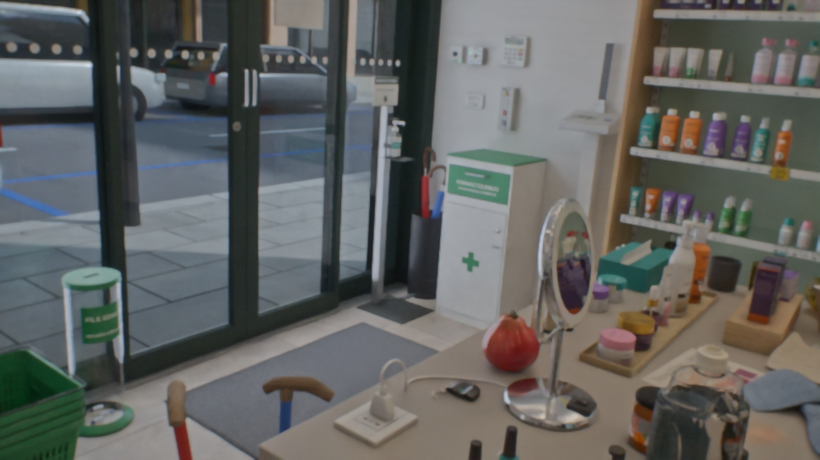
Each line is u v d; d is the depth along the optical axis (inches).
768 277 51.69
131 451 94.45
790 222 107.66
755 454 38.10
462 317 147.03
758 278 52.08
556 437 38.51
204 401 108.28
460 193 141.62
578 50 135.82
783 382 44.33
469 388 42.49
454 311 147.63
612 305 60.16
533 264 148.90
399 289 165.30
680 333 54.48
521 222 140.33
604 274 65.98
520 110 145.92
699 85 112.92
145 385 112.42
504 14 144.57
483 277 141.47
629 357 47.69
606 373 46.87
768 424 41.46
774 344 51.10
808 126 112.93
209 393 110.82
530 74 143.11
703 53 115.00
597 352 48.93
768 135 107.75
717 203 123.71
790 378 44.34
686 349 51.75
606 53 130.93
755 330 51.72
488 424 39.41
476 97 152.08
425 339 137.54
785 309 56.08
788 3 105.26
